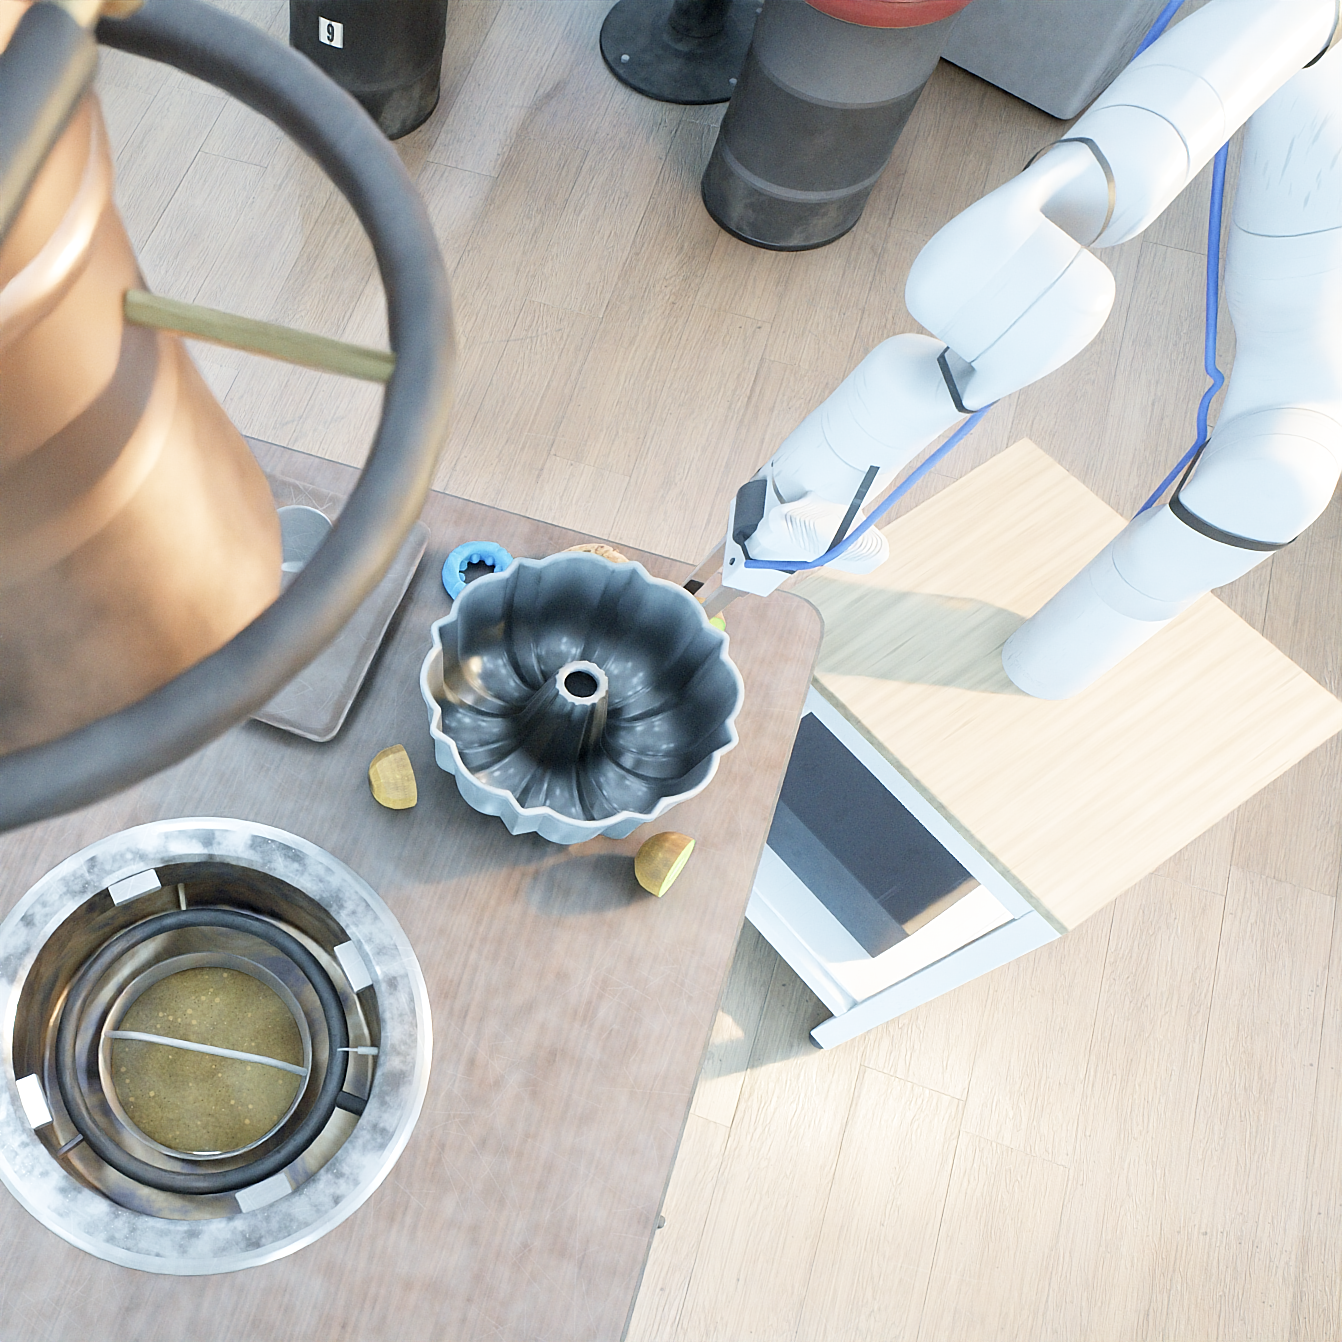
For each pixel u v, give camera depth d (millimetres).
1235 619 1180
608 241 2138
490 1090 892
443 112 2270
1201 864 1681
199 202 2215
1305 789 1714
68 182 205
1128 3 1986
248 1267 854
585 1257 847
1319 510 871
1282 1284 1485
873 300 2064
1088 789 1123
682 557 1896
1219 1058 1585
